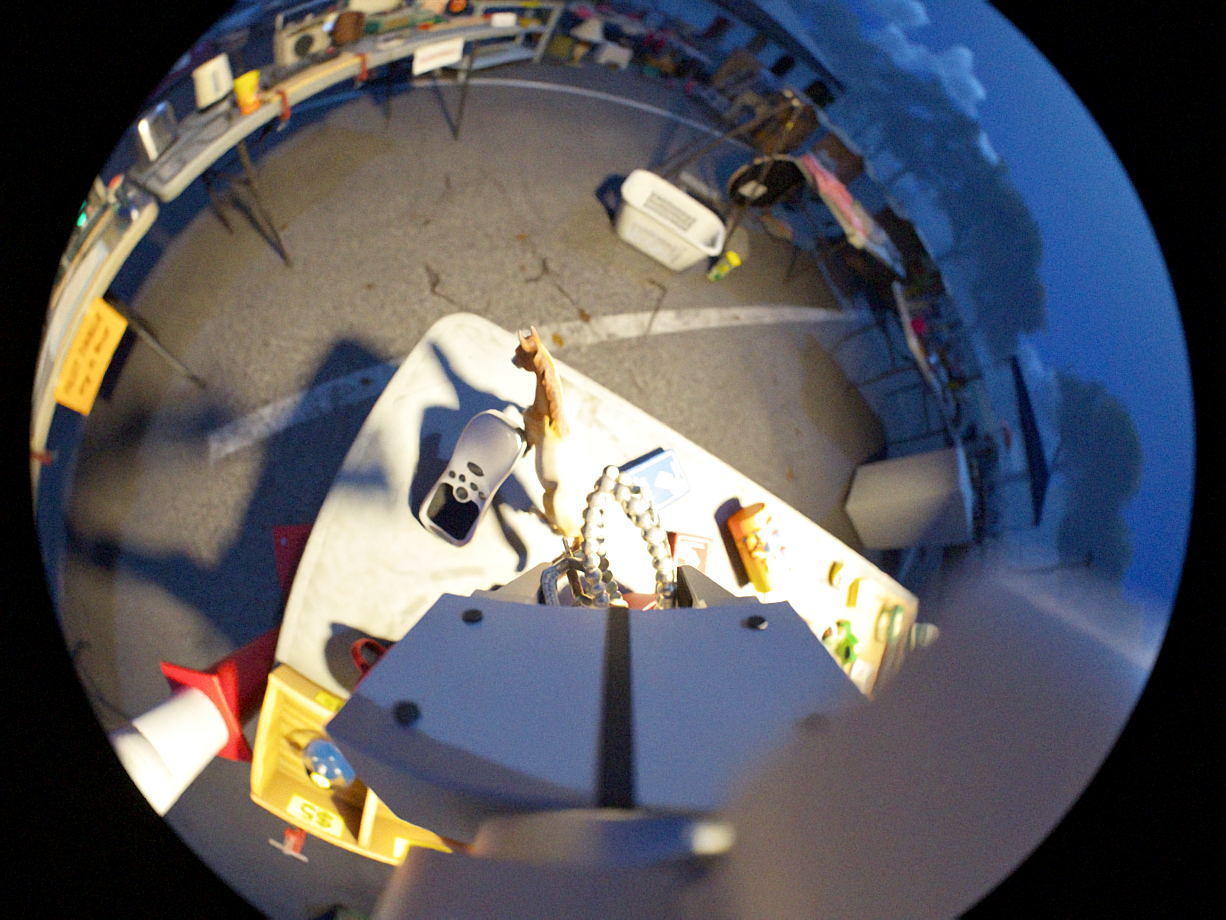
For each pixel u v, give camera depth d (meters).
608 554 0.399
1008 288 10.908
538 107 1.550
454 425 0.351
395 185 1.042
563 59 1.956
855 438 2.166
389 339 0.971
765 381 1.747
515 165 1.346
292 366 0.789
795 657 0.066
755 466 1.573
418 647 0.067
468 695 0.055
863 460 2.176
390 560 0.292
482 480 0.290
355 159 0.948
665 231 1.371
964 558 4.676
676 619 0.089
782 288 2.119
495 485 0.291
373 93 1.000
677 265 1.573
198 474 0.536
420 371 0.344
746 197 2.074
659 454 0.436
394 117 1.065
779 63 2.915
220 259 0.593
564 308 1.291
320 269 0.862
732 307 1.766
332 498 0.275
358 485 0.292
